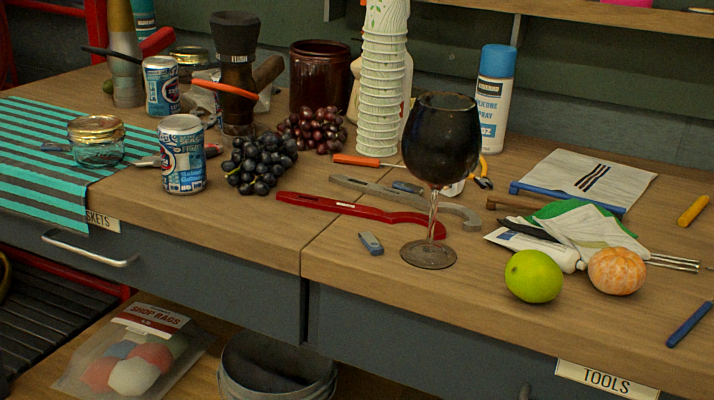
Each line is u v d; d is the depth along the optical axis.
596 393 0.844
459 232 0.995
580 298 0.854
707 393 0.747
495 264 0.918
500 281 0.880
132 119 1.351
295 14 1.493
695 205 1.086
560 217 1.011
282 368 1.579
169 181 1.048
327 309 0.987
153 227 1.038
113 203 1.057
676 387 0.760
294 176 1.144
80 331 2.151
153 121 1.347
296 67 1.372
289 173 1.154
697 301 0.862
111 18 1.334
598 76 1.265
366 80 1.188
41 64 1.940
